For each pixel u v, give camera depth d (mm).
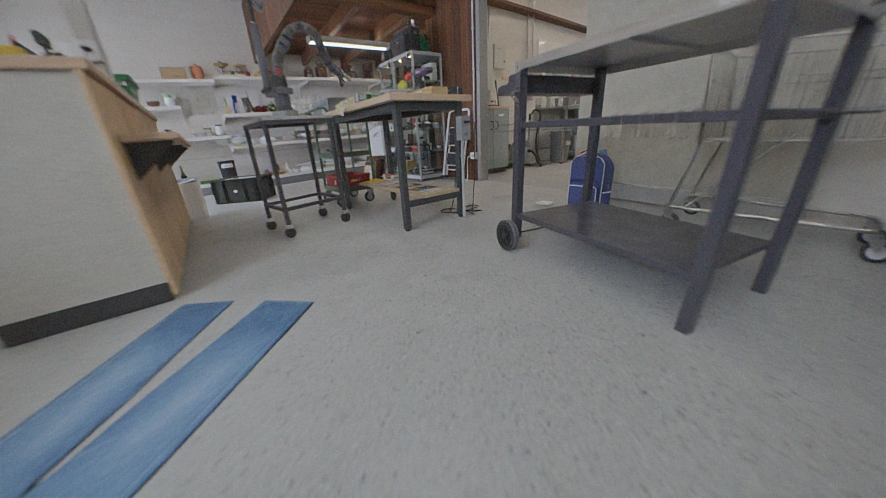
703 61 1753
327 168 5139
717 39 958
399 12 3288
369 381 779
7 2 3052
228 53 4386
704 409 625
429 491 521
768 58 572
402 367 821
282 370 832
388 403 710
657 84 1975
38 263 983
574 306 1039
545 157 5562
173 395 750
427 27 3611
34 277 986
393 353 877
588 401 674
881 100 1332
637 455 549
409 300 1151
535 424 631
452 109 1876
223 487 540
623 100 2170
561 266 1340
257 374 821
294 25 1767
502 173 4223
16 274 957
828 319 864
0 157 866
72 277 1047
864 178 1441
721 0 613
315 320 1061
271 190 3717
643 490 493
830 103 778
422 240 1777
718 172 1862
